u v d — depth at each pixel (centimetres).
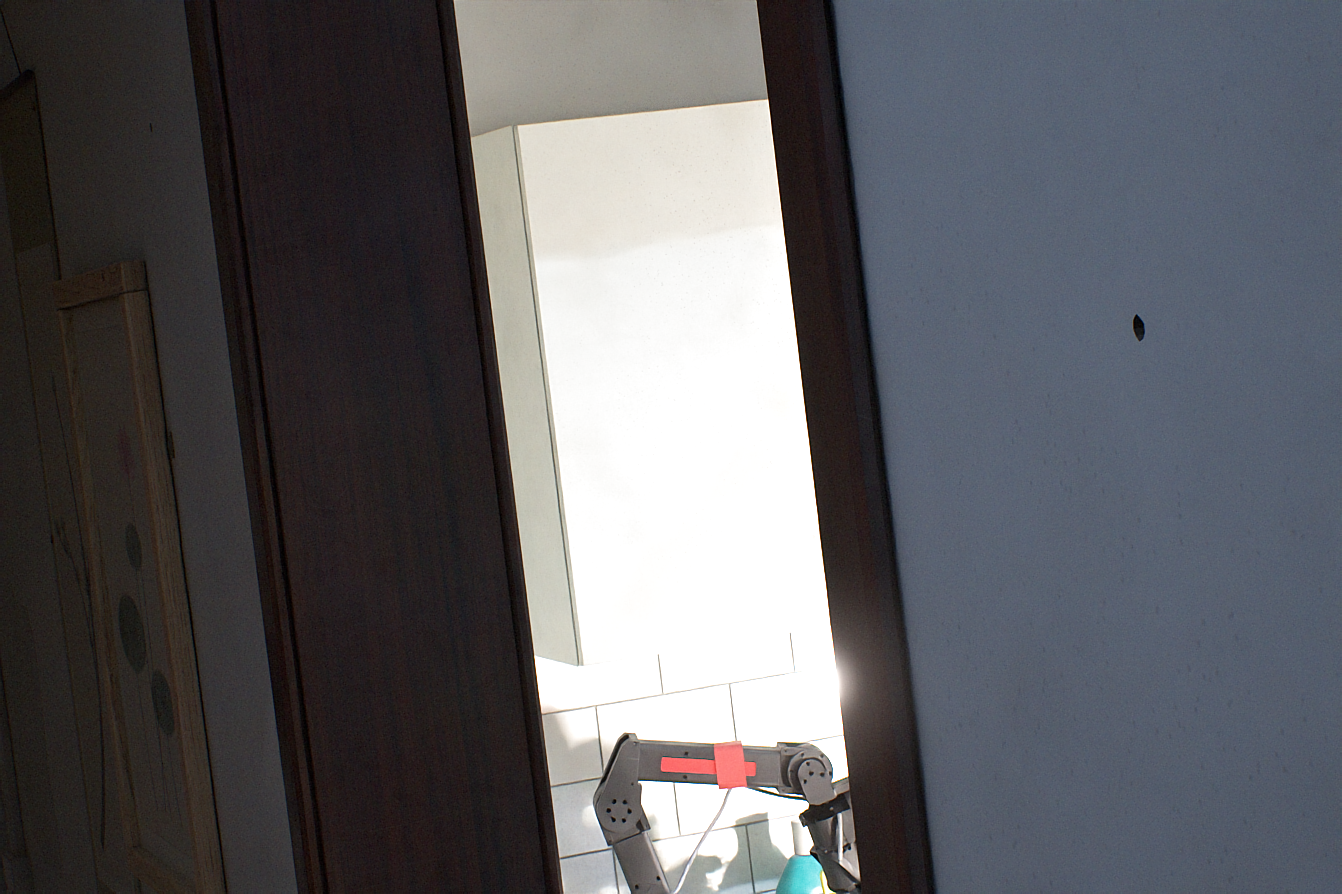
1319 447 90.0
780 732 453.2
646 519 415.4
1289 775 94.1
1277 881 95.6
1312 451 90.4
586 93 443.9
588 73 444.0
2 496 376.0
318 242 226.9
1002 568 111.4
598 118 412.7
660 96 447.5
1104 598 104.1
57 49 293.5
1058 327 104.7
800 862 442.0
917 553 118.3
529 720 232.6
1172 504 98.8
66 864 364.8
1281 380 91.5
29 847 396.9
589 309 412.6
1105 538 103.5
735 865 451.2
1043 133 103.9
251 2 225.1
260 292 225.6
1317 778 92.6
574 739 443.1
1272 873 95.9
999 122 106.9
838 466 120.9
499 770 231.8
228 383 238.0
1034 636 109.6
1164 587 100.0
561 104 442.7
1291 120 89.1
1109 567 103.5
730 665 450.6
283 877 243.0
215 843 266.4
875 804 121.8
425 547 229.7
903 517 119.2
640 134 414.6
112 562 295.3
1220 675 97.3
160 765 284.5
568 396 411.8
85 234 292.2
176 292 253.1
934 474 115.9
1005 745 113.1
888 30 114.6
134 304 263.9
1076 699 107.1
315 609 227.1
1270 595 93.8
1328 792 92.1
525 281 414.1
